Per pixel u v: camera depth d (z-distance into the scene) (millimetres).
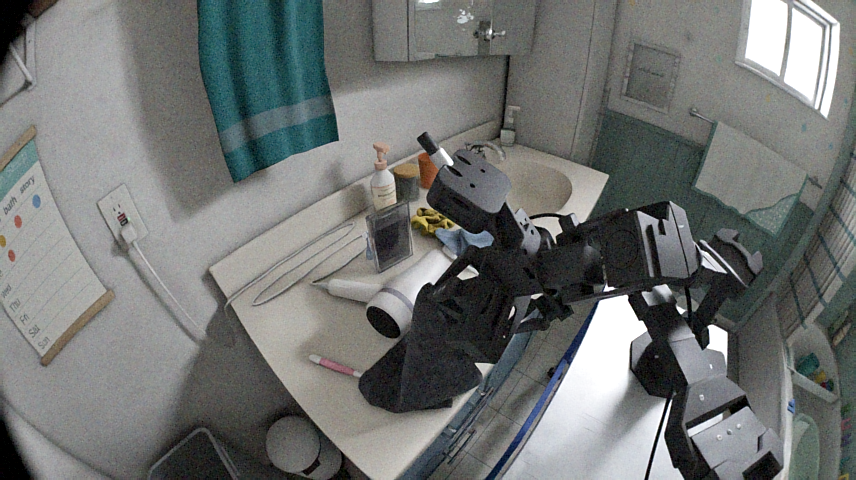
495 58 1058
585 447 455
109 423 267
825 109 466
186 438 478
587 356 624
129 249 328
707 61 855
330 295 581
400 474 334
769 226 911
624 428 474
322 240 718
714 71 857
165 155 347
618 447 443
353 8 521
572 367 604
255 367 694
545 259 216
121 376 322
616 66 1178
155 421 405
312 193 678
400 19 534
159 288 404
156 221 370
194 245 459
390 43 587
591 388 558
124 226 304
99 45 140
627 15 988
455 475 921
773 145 791
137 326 364
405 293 488
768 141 805
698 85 951
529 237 216
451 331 215
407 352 357
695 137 1091
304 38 408
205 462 529
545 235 439
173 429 458
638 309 277
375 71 666
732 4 594
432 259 579
